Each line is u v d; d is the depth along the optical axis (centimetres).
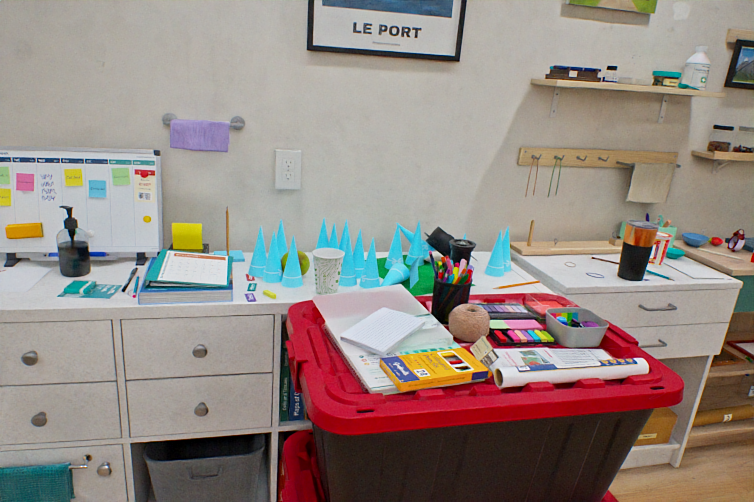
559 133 187.1
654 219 207.9
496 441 103.9
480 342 116.5
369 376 102.4
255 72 158.8
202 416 139.4
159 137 158.8
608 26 178.2
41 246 150.5
